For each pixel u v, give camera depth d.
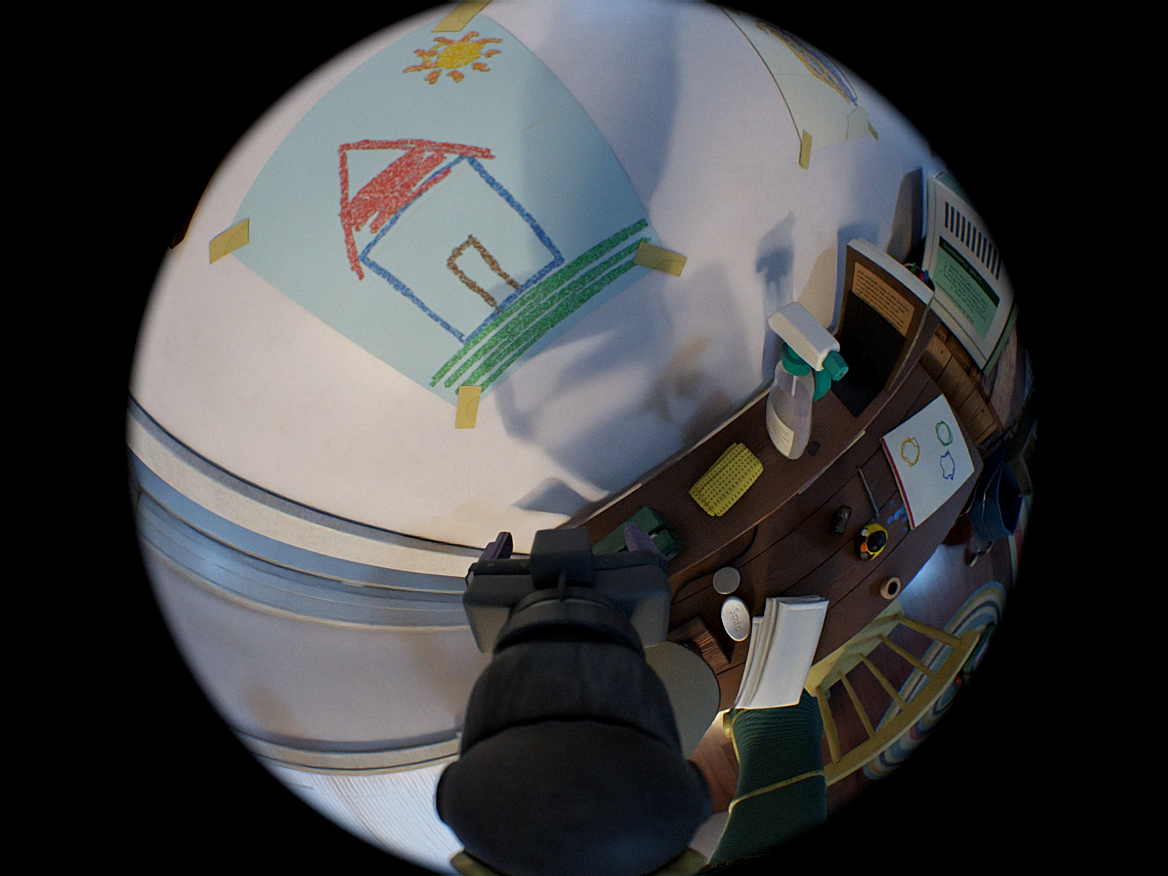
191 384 0.065
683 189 0.156
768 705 0.292
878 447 0.386
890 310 0.187
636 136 0.116
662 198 0.160
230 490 0.140
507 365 0.231
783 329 0.193
